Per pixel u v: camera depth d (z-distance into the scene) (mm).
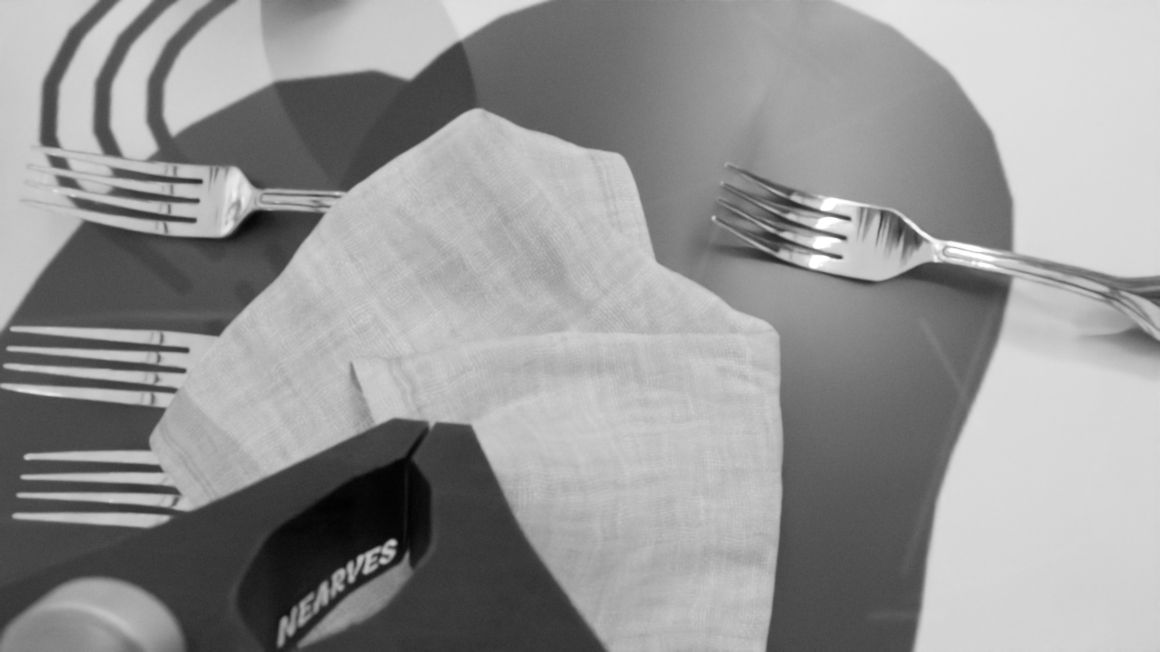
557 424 167
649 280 185
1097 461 191
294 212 202
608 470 161
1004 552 188
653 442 177
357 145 204
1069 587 187
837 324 196
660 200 200
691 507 177
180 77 207
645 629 178
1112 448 191
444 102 205
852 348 195
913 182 200
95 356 191
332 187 202
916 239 188
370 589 179
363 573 116
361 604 181
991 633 186
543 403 173
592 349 178
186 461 183
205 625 71
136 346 198
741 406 181
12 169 204
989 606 187
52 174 204
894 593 188
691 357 181
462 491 107
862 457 192
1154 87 202
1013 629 186
